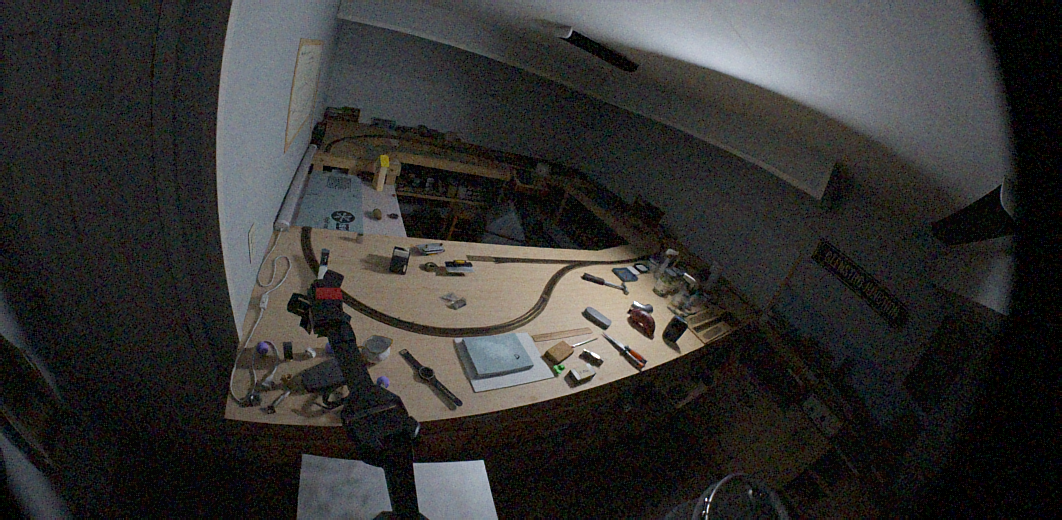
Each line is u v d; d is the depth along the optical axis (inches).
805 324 61.47
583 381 39.04
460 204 130.26
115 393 24.91
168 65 15.07
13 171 9.10
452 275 53.57
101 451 19.72
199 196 20.70
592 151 165.65
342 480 21.64
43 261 14.16
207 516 26.41
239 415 21.26
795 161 53.57
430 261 55.33
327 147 89.67
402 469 14.30
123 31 12.32
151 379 26.48
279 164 47.18
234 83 20.94
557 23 65.34
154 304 22.75
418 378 33.31
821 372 48.89
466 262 55.58
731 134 71.19
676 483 56.97
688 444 69.89
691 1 26.77
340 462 23.25
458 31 93.84
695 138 110.13
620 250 85.74
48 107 10.33
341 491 20.60
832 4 10.97
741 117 68.11
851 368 39.95
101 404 24.27
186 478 30.41
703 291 76.77
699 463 62.92
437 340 39.56
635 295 64.72
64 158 13.07
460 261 54.23
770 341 59.58
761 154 62.65
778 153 58.04
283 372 27.65
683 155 115.28
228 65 18.22
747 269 84.70
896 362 27.62
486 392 34.08
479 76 135.52
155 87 15.31
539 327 47.51
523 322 47.34
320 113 102.29
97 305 19.54
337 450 26.32
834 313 53.06
